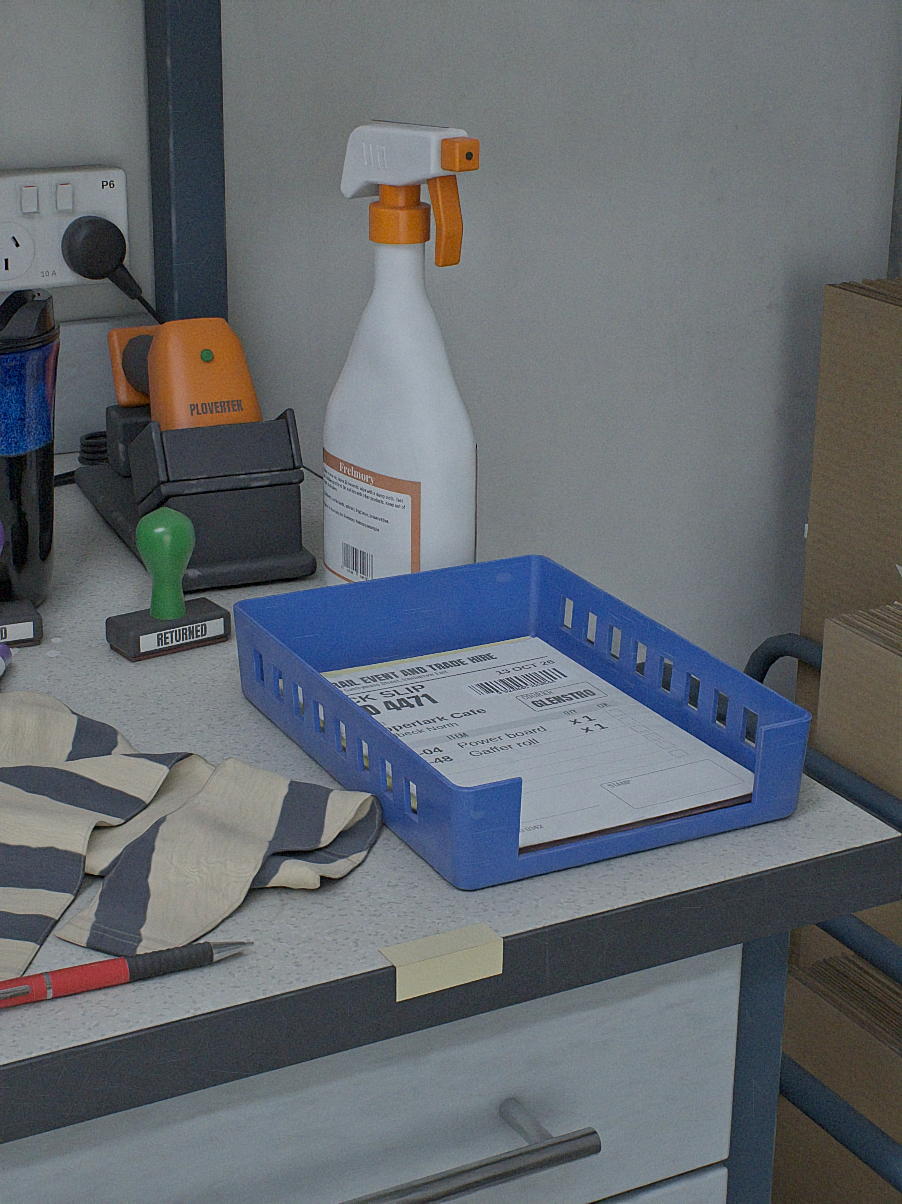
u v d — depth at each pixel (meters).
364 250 1.608
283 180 1.560
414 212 1.152
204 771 0.996
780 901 0.943
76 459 1.507
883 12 1.764
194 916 0.885
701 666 1.041
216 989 0.836
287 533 1.270
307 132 1.557
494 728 1.045
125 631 1.149
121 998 0.829
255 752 1.046
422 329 1.169
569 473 1.756
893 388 1.636
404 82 1.582
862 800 1.494
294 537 1.272
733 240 1.763
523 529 1.752
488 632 1.169
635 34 1.661
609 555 1.800
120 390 1.403
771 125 1.746
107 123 1.486
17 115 1.455
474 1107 0.933
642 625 1.085
